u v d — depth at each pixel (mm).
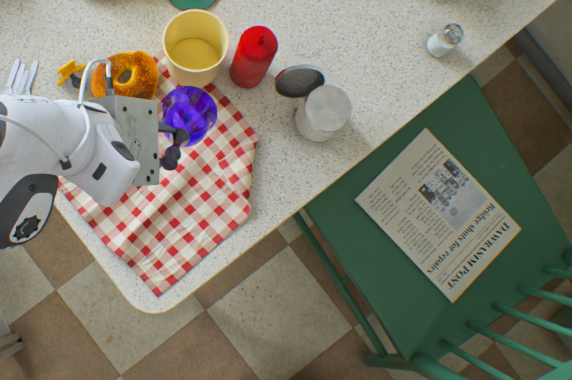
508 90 2159
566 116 2150
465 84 1695
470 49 1401
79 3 1410
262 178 1372
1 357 1727
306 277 2095
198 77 1321
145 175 1116
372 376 2063
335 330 2078
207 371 2064
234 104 1388
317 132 1309
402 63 1398
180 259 1354
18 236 992
